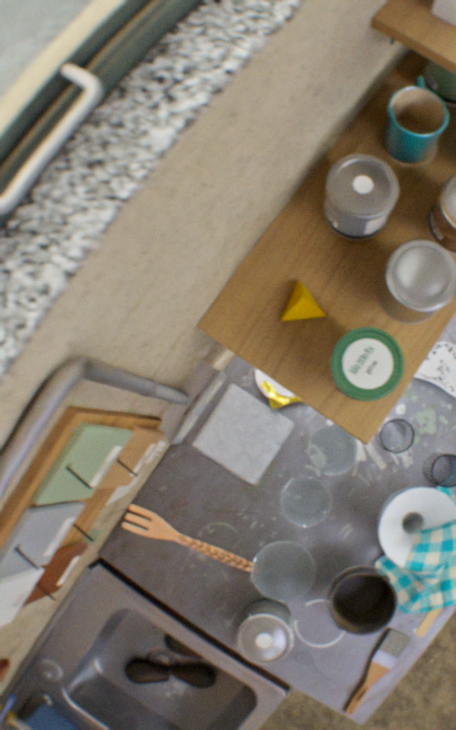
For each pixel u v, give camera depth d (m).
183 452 1.238
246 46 0.393
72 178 0.383
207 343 0.961
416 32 0.590
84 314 0.469
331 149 0.846
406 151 0.803
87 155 0.384
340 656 1.192
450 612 1.201
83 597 1.232
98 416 0.623
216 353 1.081
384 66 0.801
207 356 1.025
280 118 0.581
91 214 0.380
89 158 0.384
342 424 0.805
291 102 0.576
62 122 0.367
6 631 0.851
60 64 0.336
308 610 1.203
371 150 0.846
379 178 0.744
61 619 1.205
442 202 0.744
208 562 1.215
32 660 1.166
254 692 1.212
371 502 1.227
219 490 1.230
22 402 0.455
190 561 1.215
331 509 1.226
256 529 1.222
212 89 0.389
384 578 1.098
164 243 0.531
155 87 0.390
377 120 0.851
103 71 0.368
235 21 0.396
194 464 1.236
